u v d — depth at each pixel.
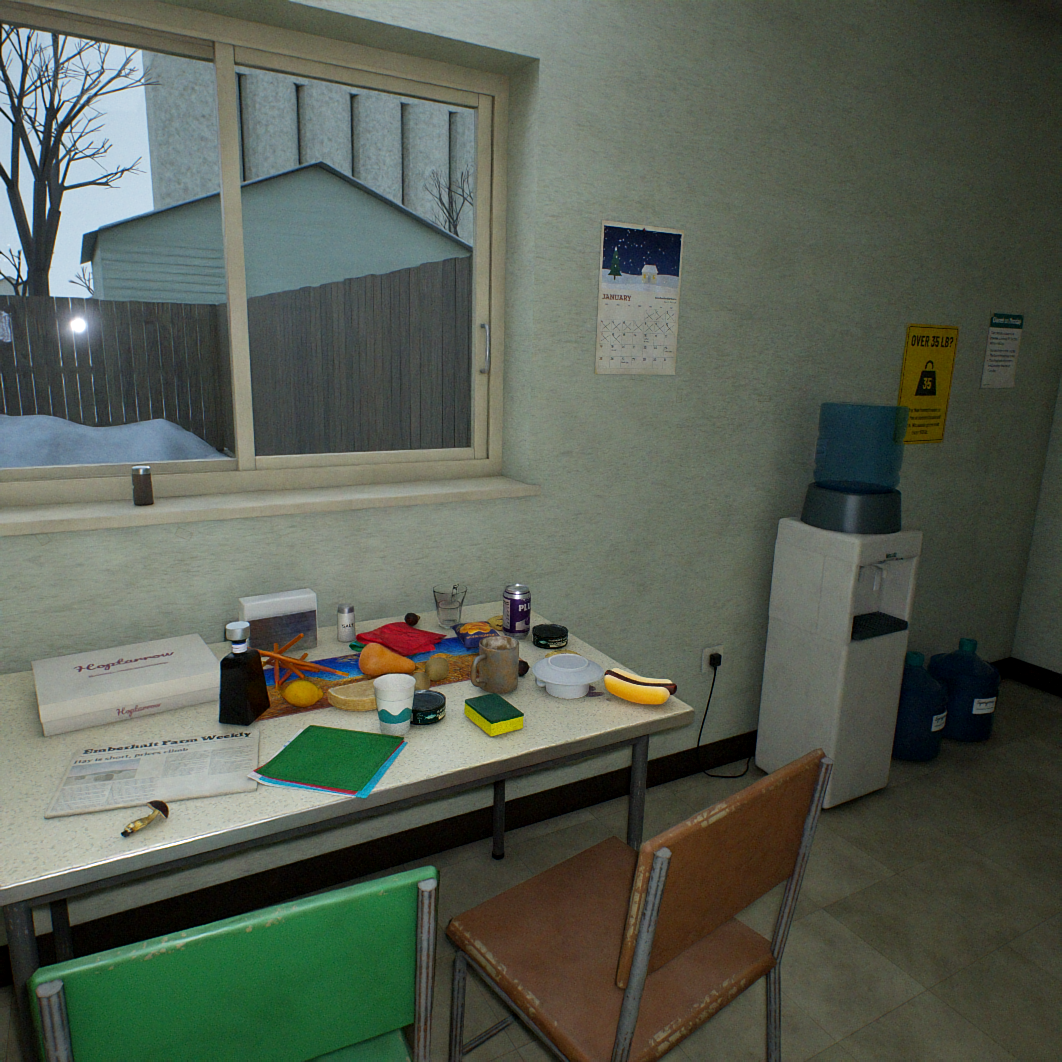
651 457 2.347
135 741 1.362
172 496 1.866
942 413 2.980
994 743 3.003
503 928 1.312
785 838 1.171
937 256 2.782
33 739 1.359
